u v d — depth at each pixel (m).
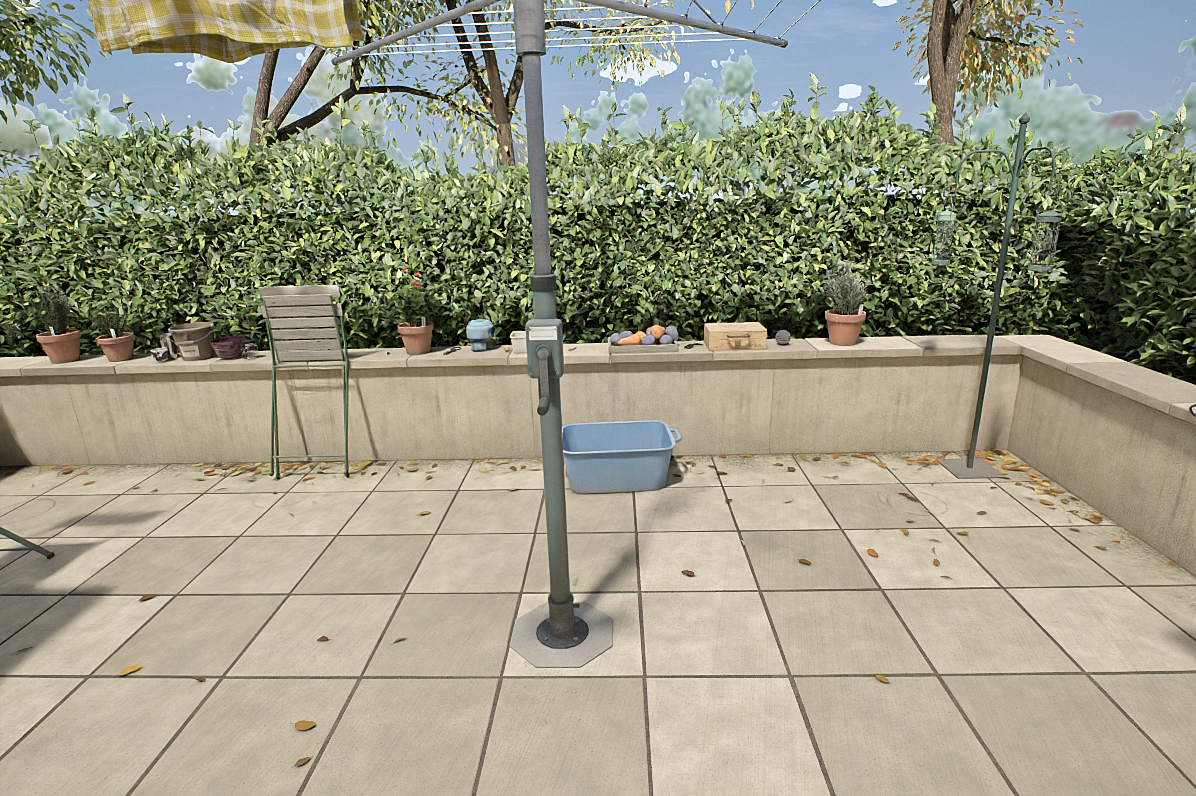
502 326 3.725
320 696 1.796
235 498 3.013
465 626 2.069
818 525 2.614
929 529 2.558
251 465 3.386
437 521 2.744
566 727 1.666
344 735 1.661
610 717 1.694
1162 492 2.325
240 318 3.603
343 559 2.476
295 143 3.694
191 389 3.304
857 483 2.969
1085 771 1.489
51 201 3.401
